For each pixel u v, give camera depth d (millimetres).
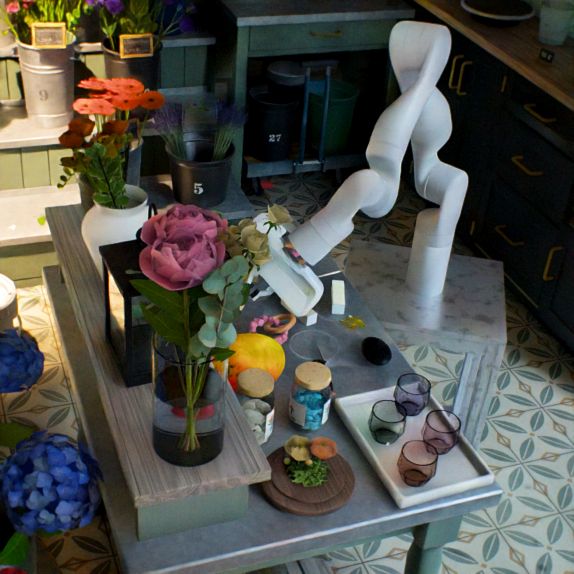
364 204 1704
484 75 3344
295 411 1684
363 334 1966
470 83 3422
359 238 3728
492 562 2420
